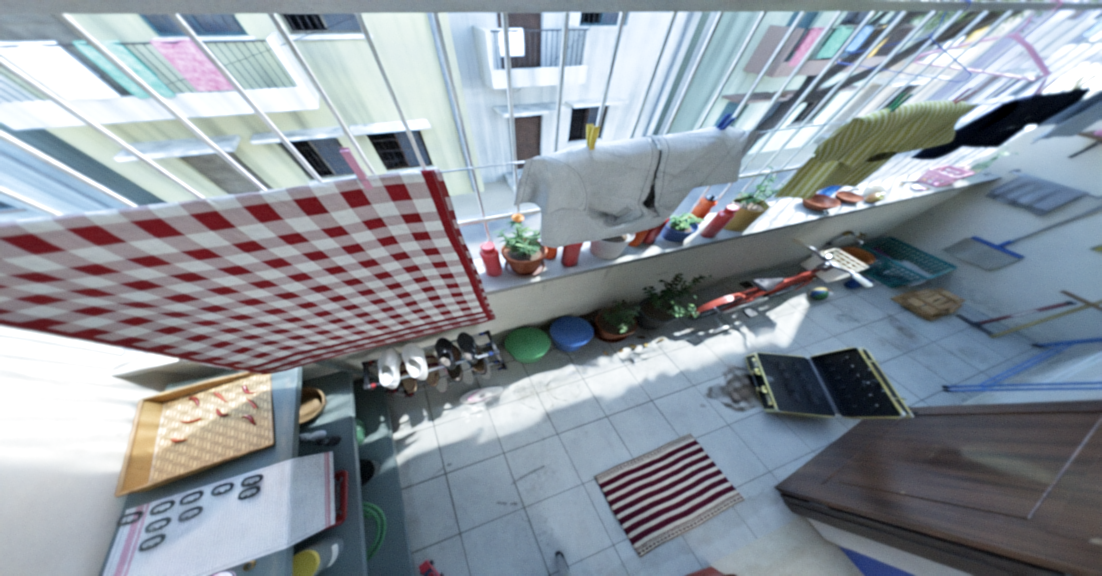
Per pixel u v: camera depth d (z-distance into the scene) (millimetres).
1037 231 1897
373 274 615
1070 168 1736
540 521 1355
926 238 2376
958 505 921
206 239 419
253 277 515
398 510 1305
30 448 698
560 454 1545
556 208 578
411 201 474
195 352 665
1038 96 812
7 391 702
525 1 537
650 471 1494
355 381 1793
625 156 517
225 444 886
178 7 425
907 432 1389
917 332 2131
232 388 1002
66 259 382
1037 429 1058
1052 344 2009
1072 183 1750
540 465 1509
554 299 1579
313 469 915
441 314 892
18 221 341
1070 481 836
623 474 1482
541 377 1836
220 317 589
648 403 1738
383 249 559
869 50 890
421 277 685
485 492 1426
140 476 809
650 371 1879
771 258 2193
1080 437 949
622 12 602
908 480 1107
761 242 1779
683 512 1382
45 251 367
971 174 1776
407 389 1473
